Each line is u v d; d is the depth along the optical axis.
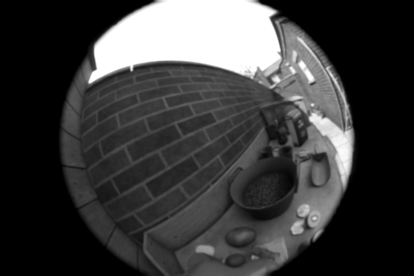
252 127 0.674
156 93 0.338
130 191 0.195
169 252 0.120
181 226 0.213
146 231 0.150
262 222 0.172
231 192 0.279
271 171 0.319
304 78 1.198
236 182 0.340
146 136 0.279
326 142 0.571
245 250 0.098
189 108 0.408
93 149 0.140
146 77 0.324
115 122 0.218
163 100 0.349
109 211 0.108
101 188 0.125
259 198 0.234
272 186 0.242
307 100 1.697
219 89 0.590
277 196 0.187
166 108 0.347
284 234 0.075
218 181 0.347
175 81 0.410
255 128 0.701
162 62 0.377
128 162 0.222
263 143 0.649
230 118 0.546
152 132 0.295
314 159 0.182
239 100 0.696
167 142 0.316
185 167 0.325
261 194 0.244
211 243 0.173
